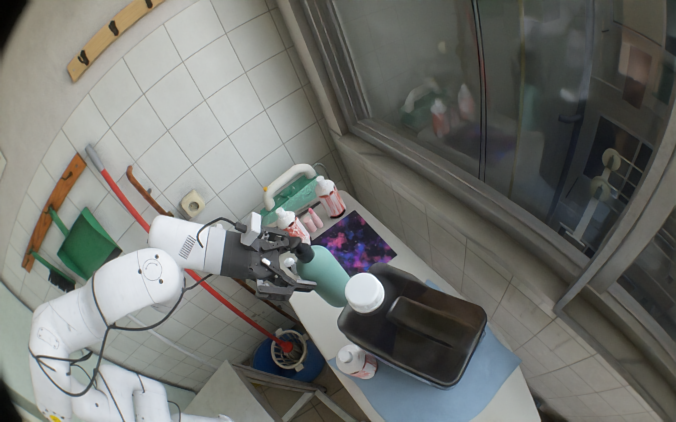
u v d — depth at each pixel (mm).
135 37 399
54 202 386
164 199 724
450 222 612
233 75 673
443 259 849
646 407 198
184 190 761
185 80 584
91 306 188
